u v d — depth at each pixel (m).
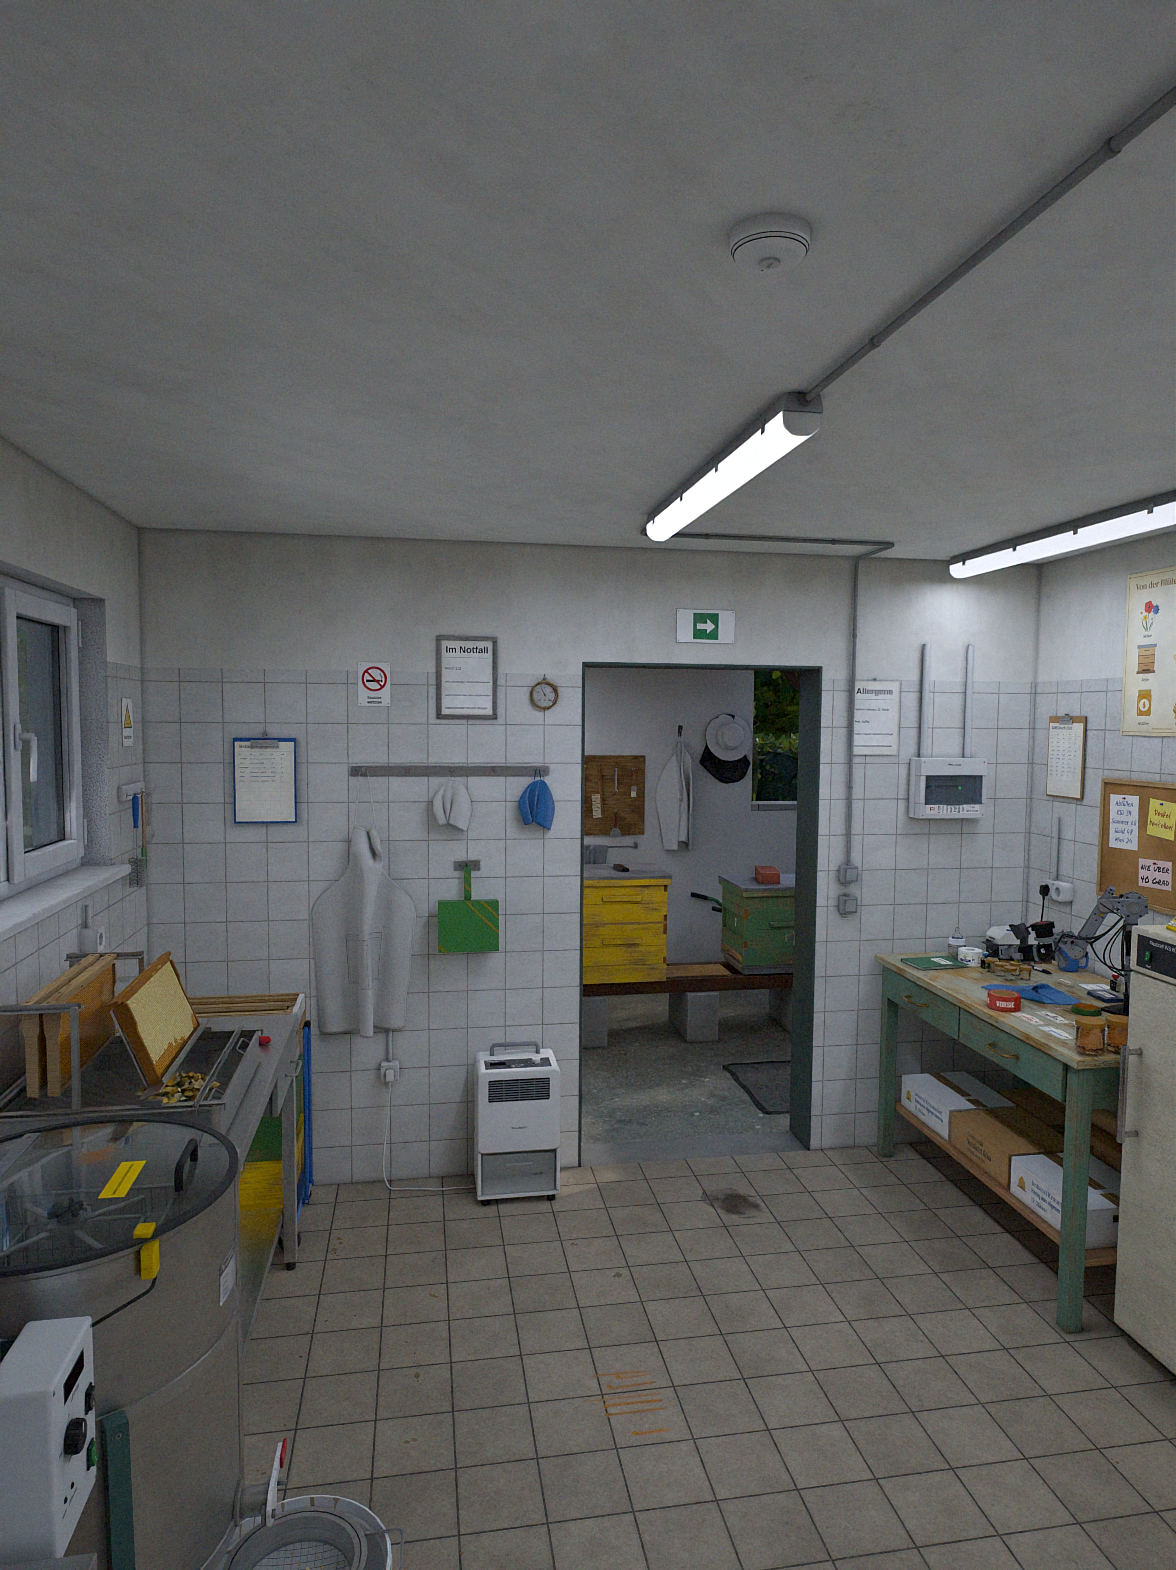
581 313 1.635
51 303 1.614
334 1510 1.850
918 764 4.074
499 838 3.867
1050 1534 2.224
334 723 3.726
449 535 3.654
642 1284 3.191
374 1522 1.850
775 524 3.392
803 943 4.228
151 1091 2.224
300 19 0.950
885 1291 3.164
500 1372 2.756
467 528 3.514
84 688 3.193
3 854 2.627
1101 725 3.815
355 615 3.711
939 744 4.165
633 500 3.038
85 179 1.238
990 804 4.227
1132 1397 2.677
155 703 3.610
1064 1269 2.960
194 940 3.694
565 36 0.970
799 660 4.030
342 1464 2.412
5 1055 2.407
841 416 2.178
